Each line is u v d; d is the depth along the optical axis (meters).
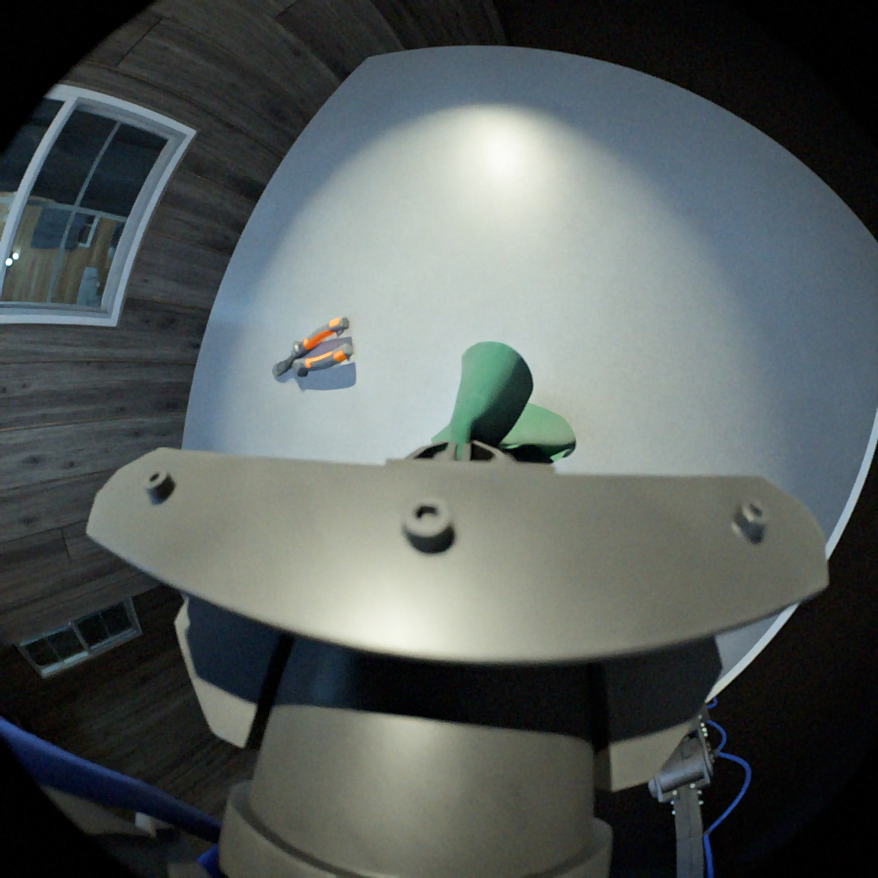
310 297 0.463
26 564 0.311
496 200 0.344
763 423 0.258
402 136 0.372
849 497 0.188
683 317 0.286
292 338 0.484
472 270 0.369
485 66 0.294
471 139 0.337
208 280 0.709
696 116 0.191
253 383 0.530
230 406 0.565
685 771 0.151
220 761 1.135
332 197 0.431
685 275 0.275
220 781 0.968
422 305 0.398
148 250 0.477
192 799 0.669
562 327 0.341
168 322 0.659
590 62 0.225
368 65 0.367
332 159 0.424
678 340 0.293
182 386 0.816
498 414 0.103
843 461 0.195
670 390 0.304
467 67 0.305
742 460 0.275
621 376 0.324
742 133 0.161
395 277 0.407
